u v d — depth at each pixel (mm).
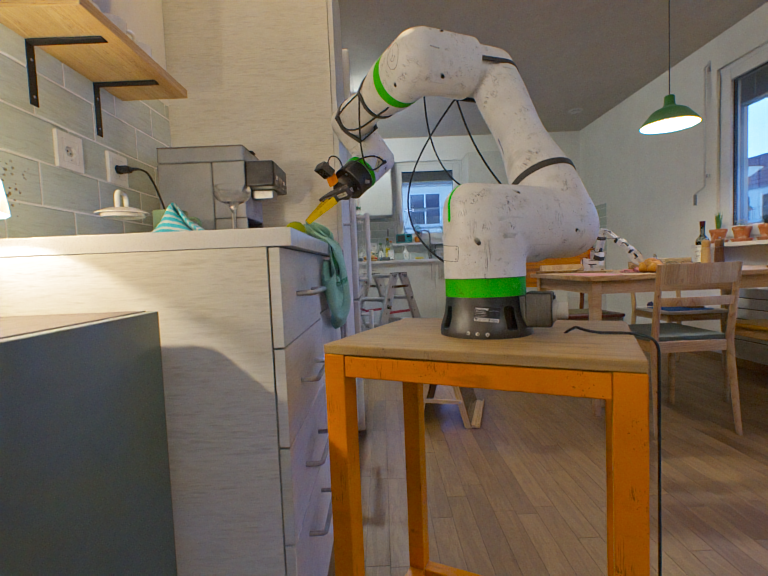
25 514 394
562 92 4120
